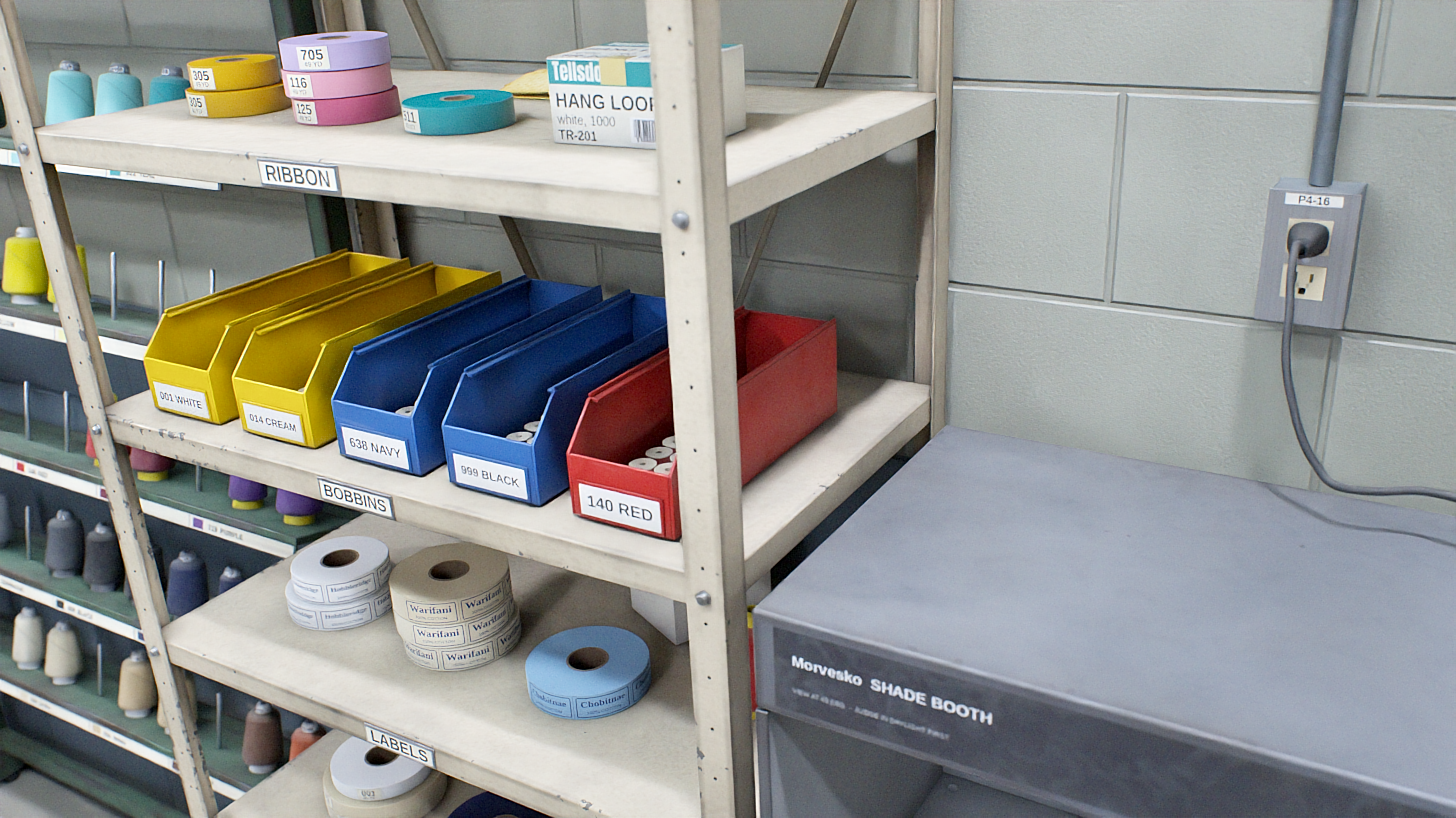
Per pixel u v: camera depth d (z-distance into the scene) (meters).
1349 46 1.022
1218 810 0.799
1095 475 1.120
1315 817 0.766
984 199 1.254
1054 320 1.261
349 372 1.213
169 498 1.883
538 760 1.232
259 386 1.251
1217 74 1.103
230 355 1.307
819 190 1.345
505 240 1.600
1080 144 1.186
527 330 1.271
